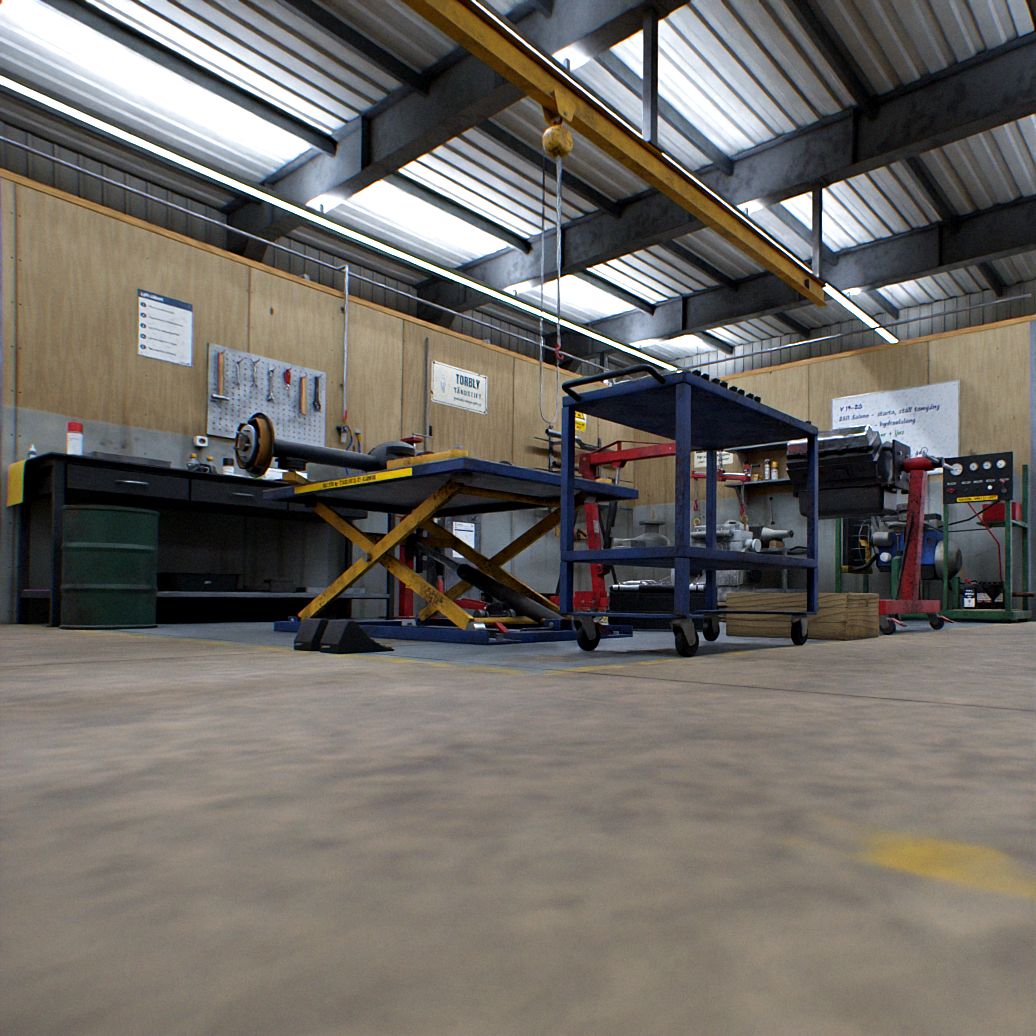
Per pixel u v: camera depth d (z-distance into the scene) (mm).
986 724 1025
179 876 451
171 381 4811
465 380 6696
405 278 11173
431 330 6409
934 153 7988
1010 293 11280
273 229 8538
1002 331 6265
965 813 596
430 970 339
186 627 3875
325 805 605
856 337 12735
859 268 10131
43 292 4309
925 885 445
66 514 3576
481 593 6788
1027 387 6142
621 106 7228
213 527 5005
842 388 7112
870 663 2000
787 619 3259
